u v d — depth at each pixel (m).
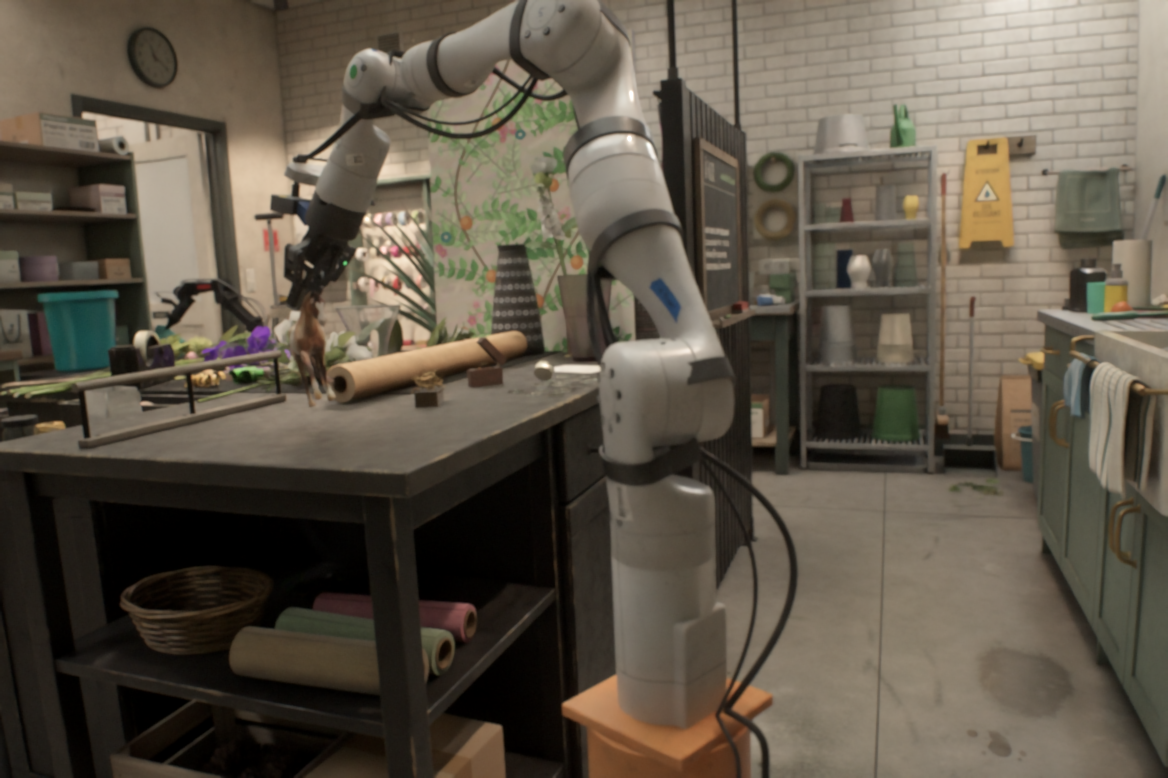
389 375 1.637
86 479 1.248
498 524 1.600
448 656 1.254
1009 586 2.748
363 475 1.011
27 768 1.686
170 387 1.926
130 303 4.240
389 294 5.671
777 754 1.874
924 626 2.487
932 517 3.527
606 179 0.765
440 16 5.271
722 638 0.736
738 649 2.407
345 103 1.066
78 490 1.258
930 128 4.384
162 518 1.642
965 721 1.960
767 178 4.682
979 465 4.321
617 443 0.698
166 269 5.528
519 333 2.221
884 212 4.331
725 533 2.823
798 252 4.723
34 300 4.026
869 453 4.707
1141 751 1.787
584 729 1.637
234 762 1.457
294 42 5.684
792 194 4.647
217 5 5.180
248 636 1.232
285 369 2.211
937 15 4.289
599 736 0.727
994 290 4.393
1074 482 2.465
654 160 0.793
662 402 0.674
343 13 5.514
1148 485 1.617
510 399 1.517
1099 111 4.095
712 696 0.732
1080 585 2.328
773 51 4.603
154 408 1.698
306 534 1.770
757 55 4.636
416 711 1.094
